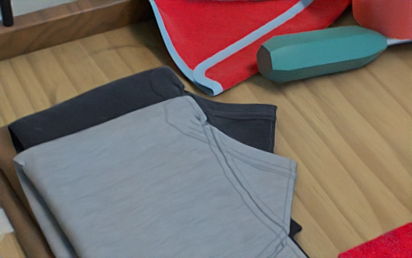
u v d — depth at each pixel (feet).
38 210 1.356
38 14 1.769
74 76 1.732
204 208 1.360
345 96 1.721
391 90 1.744
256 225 1.361
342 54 1.714
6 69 1.741
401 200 1.497
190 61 1.772
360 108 1.693
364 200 1.493
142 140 1.450
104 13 1.820
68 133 1.488
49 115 1.496
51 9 1.786
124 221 1.323
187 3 1.880
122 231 1.310
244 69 1.742
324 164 1.561
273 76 1.677
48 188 1.339
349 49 1.720
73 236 1.282
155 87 1.609
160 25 1.762
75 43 1.823
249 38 1.850
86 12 1.793
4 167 1.457
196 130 1.498
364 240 1.419
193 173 1.413
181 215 1.341
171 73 1.660
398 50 1.857
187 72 1.737
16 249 1.370
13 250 1.368
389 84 1.759
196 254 1.300
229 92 1.714
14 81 1.711
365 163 1.568
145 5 1.867
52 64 1.761
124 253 1.281
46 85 1.705
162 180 1.392
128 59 1.786
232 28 1.883
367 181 1.530
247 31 1.877
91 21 1.816
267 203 1.414
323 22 1.900
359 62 1.754
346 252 1.378
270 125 1.593
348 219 1.455
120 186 1.377
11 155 1.474
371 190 1.513
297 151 1.585
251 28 1.887
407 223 1.434
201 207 1.360
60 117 1.498
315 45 1.685
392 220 1.458
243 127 1.592
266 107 1.637
